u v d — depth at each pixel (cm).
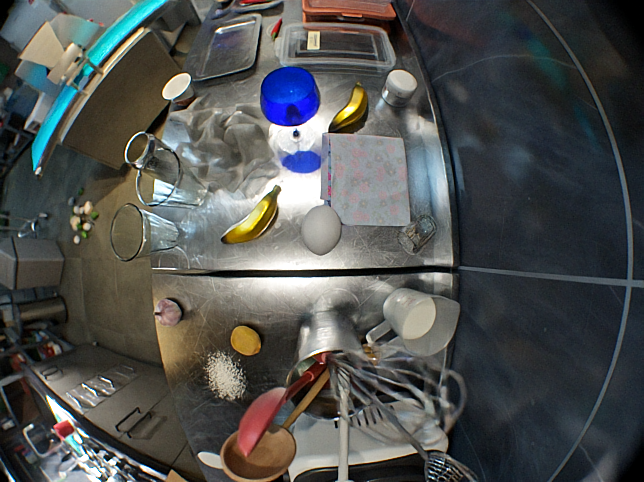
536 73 10.5
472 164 26.8
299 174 38.2
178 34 126.4
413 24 31.7
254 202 38.0
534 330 15.1
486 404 19.8
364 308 37.4
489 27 13.5
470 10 14.8
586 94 5.6
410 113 38.7
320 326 29.4
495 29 12.8
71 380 59.2
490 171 23.0
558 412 8.0
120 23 53.4
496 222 22.9
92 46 50.4
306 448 22.6
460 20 18.0
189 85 33.8
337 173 37.8
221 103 38.9
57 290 123.8
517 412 13.7
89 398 55.2
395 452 20.3
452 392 28.9
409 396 33.7
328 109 38.7
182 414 36.4
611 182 5.8
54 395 37.8
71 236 125.6
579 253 10.2
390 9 33.1
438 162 33.8
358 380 22.8
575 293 10.3
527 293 17.1
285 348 37.1
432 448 19.9
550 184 13.4
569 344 9.8
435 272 37.0
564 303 11.6
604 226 7.1
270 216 35.4
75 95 51.4
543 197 14.6
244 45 39.4
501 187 21.3
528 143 15.3
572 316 10.3
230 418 36.5
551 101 10.2
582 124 7.4
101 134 81.4
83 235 120.4
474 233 28.0
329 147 38.0
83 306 123.3
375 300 37.4
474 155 26.0
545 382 11.4
